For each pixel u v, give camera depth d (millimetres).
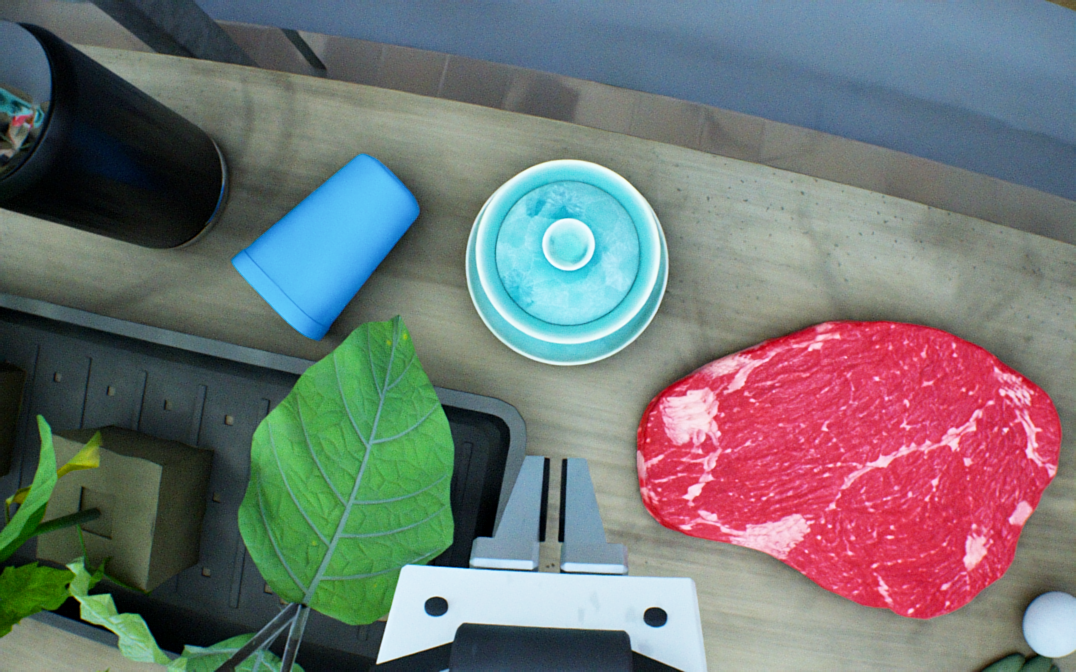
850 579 482
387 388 338
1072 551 495
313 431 323
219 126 524
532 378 511
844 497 485
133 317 520
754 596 501
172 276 520
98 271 522
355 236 465
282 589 317
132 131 385
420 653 182
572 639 177
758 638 499
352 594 323
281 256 458
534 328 436
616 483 506
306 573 319
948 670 494
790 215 511
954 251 507
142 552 435
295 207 474
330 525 321
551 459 508
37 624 513
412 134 520
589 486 272
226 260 520
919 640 496
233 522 510
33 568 389
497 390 511
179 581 509
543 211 431
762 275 510
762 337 508
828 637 498
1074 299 503
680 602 207
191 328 518
